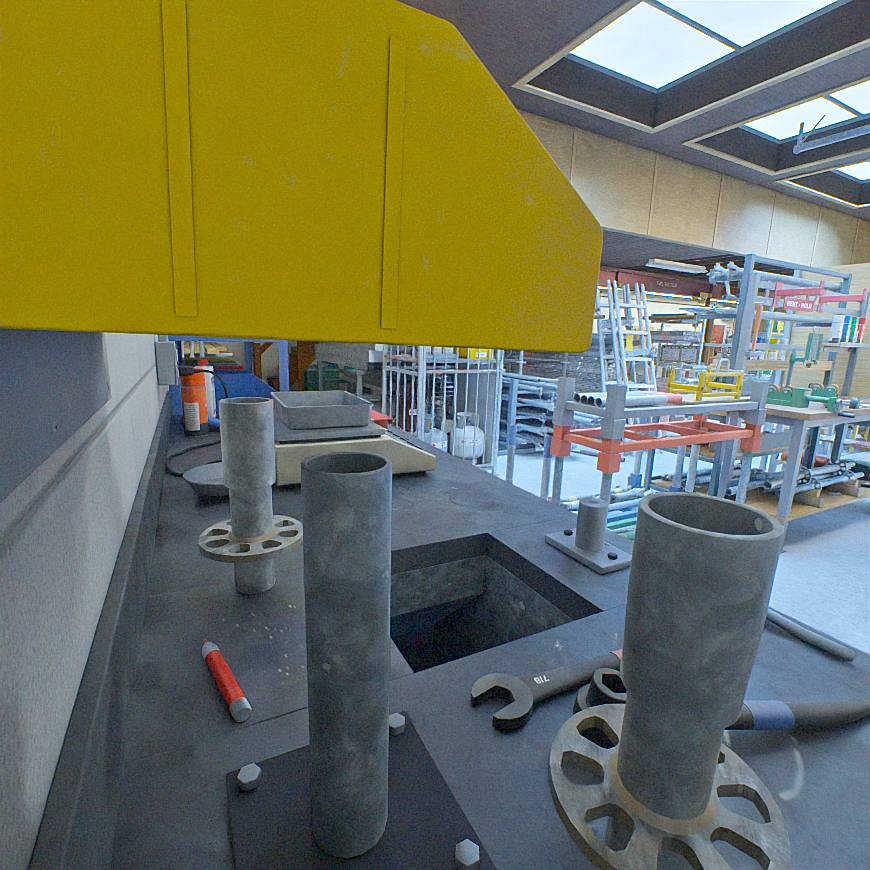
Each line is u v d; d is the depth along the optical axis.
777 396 2.972
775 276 3.138
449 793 0.320
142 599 0.514
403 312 0.119
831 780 0.345
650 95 4.490
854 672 0.463
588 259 0.142
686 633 0.215
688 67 4.139
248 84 0.094
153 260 0.092
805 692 0.434
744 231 6.150
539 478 4.190
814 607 2.232
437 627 0.971
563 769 0.350
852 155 4.962
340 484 0.228
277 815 0.301
